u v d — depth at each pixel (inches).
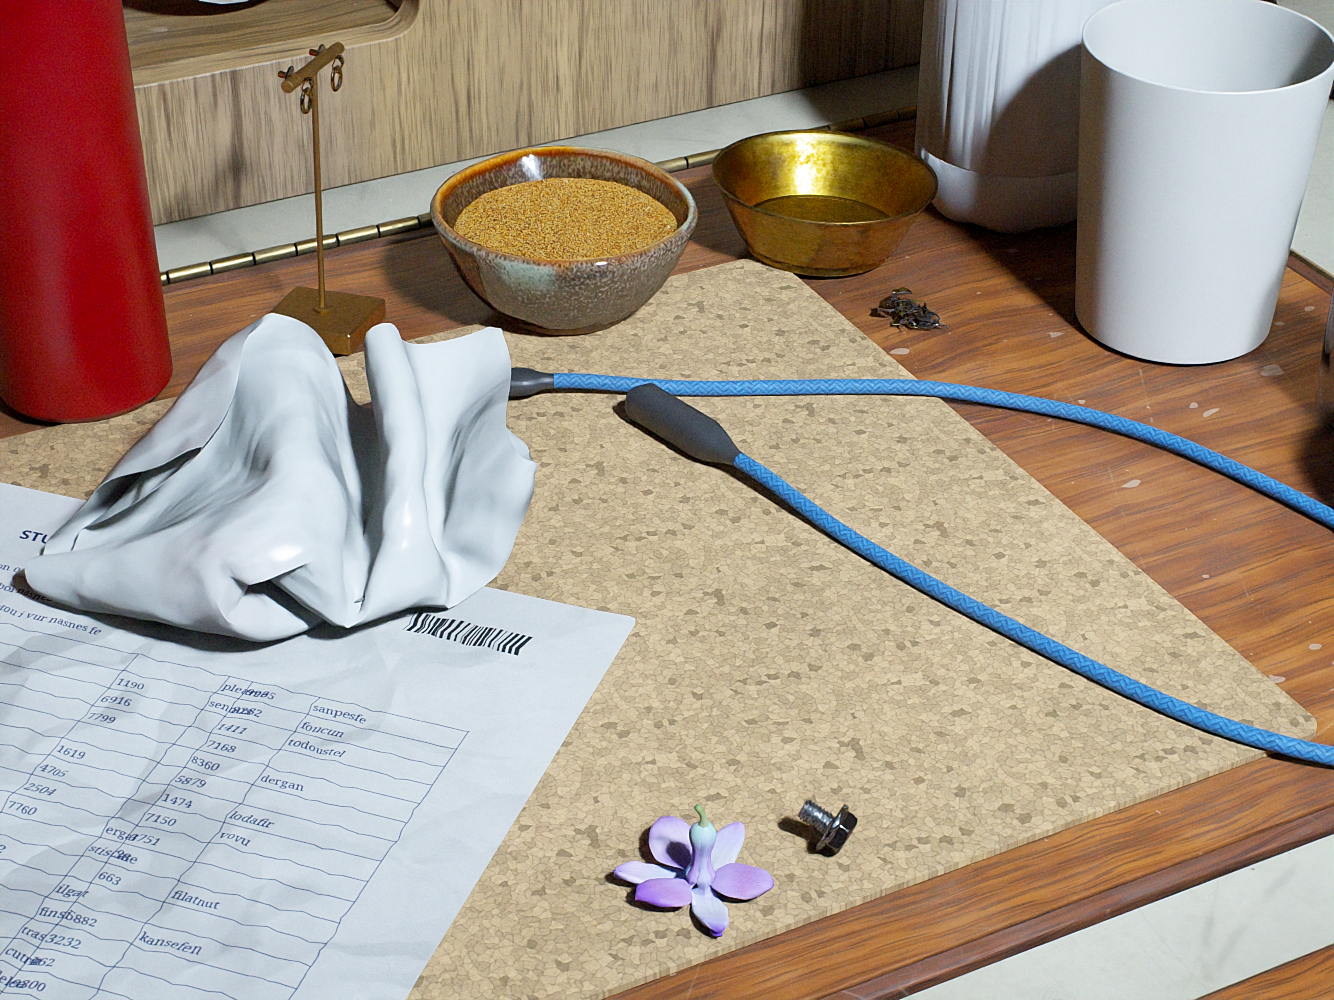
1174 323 31.91
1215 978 23.10
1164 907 23.89
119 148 29.49
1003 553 28.63
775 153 35.69
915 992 23.08
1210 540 29.07
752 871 23.81
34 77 28.46
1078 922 23.75
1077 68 33.81
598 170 34.01
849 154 35.77
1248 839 24.70
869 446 30.52
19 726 25.84
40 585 27.36
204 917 23.49
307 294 33.14
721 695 26.39
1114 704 26.32
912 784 25.20
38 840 24.37
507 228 32.70
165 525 27.21
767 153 35.63
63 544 28.32
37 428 30.92
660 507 29.37
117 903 23.64
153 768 25.29
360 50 35.53
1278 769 25.62
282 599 26.92
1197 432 31.05
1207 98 29.93
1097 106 31.03
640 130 38.22
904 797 25.03
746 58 38.71
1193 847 24.61
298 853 24.24
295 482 26.51
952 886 24.11
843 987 23.00
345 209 35.94
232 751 25.52
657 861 24.21
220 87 34.80
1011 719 26.09
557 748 25.57
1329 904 23.95
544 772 25.31
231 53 35.16
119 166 29.56
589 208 33.15
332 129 35.95
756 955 23.30
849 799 25.00
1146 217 31.17
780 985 22.97
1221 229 31.03
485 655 26.90
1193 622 27.55
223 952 23.10
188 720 25.94
